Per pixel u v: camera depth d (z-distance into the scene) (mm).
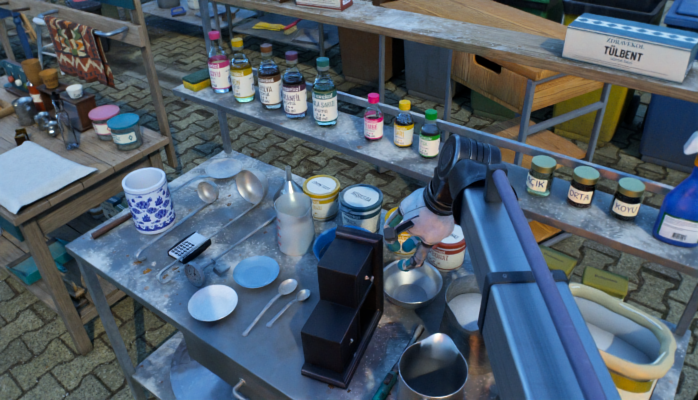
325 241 1440
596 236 1037
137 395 1920
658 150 3179
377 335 1236
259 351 1210
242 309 1315
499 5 2624
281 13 1288
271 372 1163
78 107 2173
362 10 1232
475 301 1173
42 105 2390
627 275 2488
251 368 1173
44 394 2068
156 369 1883
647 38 871
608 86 2249
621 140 3484
